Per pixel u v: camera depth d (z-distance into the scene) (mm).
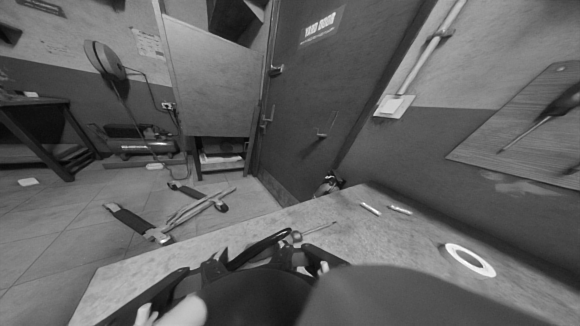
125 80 1340
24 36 987
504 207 297
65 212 900
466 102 317
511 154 274
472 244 277
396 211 347
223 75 1013
